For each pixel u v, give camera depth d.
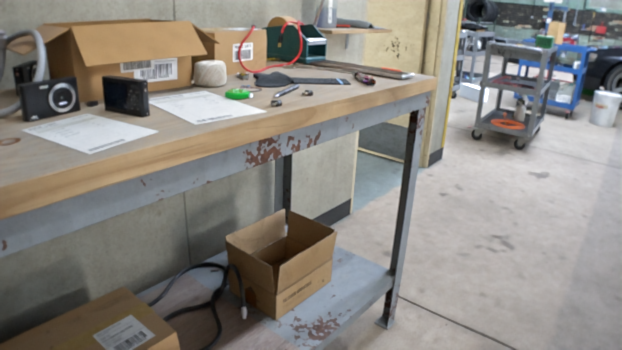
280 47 1.346
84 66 0.759
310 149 1.921
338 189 2.198
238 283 1.207
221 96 0.848
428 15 2.756
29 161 0.489
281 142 0.781
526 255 2.005
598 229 2.270
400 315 1.590
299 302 1.299
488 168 3.125
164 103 0.779
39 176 0.451
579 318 1.567
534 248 2.068
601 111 4.598
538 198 2.647
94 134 0.593
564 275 1.846
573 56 11.351
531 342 1.449
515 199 2.621
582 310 1.612
